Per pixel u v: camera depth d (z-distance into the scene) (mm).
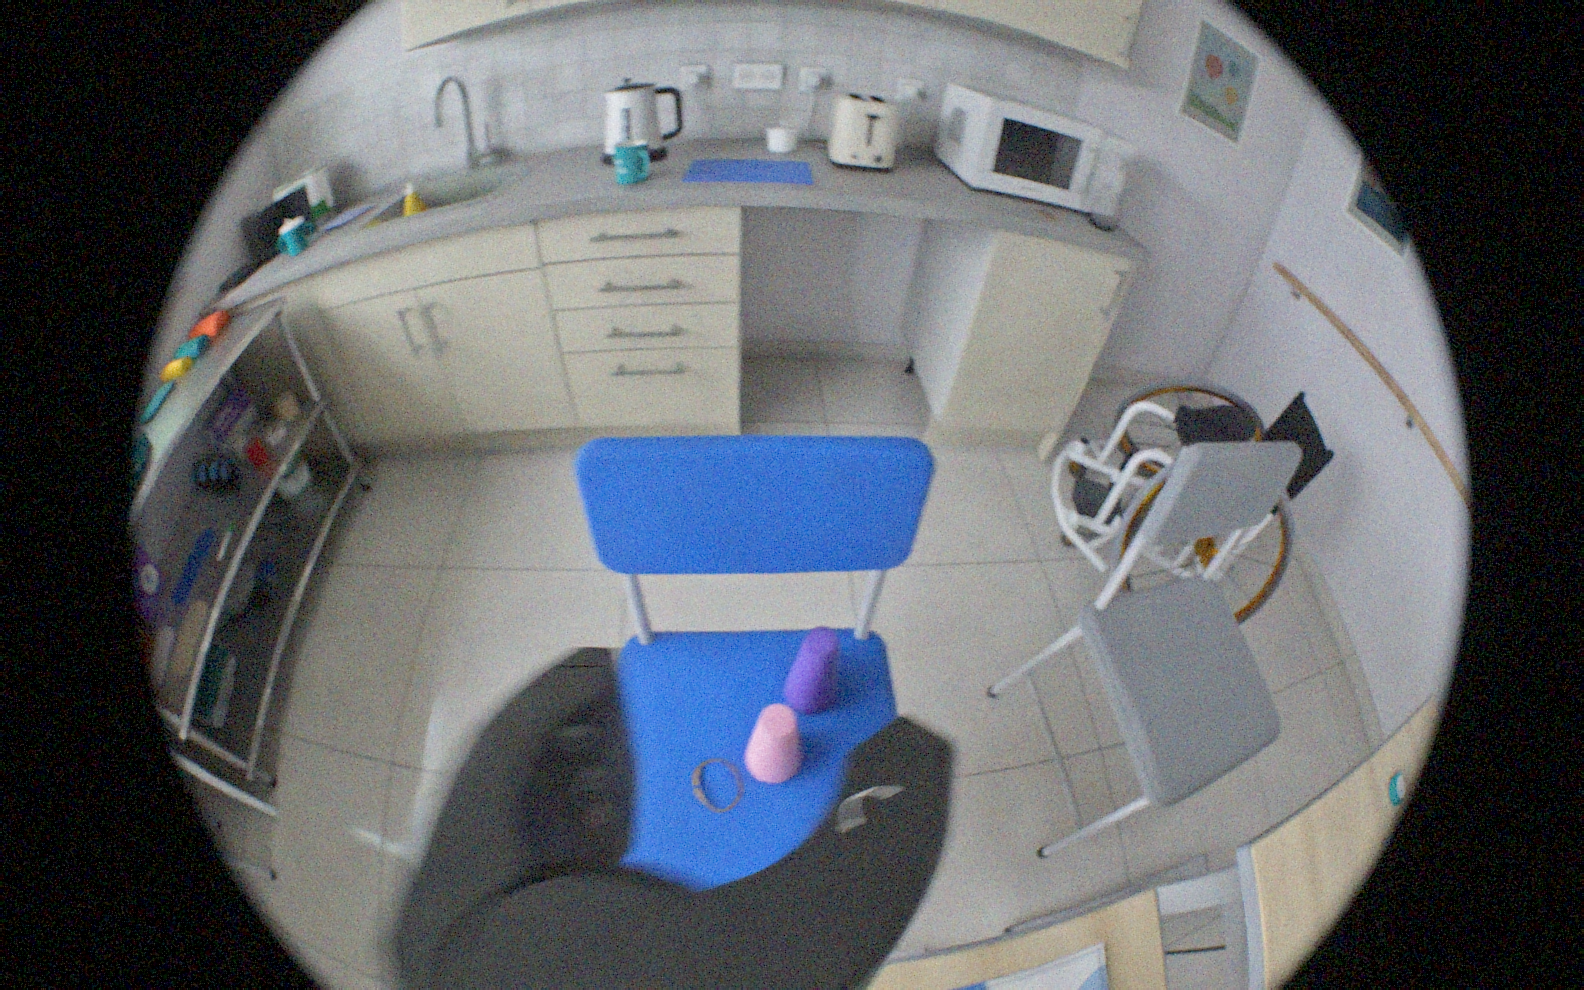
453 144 1236
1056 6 830
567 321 1277
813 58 1216
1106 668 845
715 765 704
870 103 1070
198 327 799
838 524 634
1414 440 970
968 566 1522
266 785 830
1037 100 1295
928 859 83
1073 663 1335
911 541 668
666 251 1165
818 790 692
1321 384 1450
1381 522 1169
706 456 555
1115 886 938
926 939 889
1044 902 931
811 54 1205
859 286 1883
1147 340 2079
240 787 787
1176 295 1880
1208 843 976
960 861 1005
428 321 1194
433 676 1163
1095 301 1315
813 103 1337
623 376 1435
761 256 1765
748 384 1977
